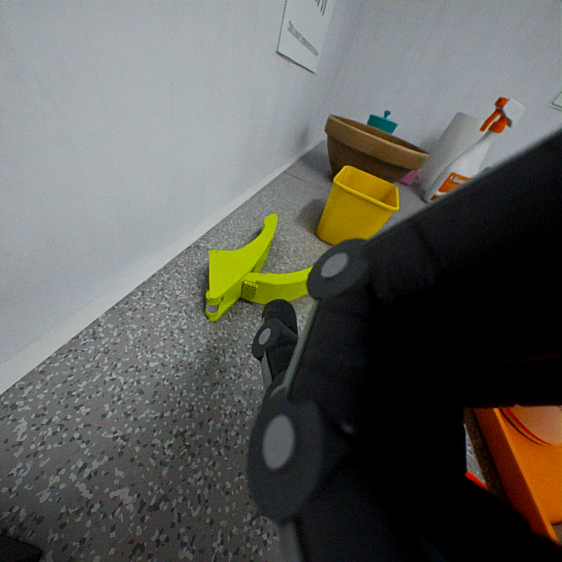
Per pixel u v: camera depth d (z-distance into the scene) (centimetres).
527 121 73.2
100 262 16.5
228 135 26.0
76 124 11.6
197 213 26.7
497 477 16.4
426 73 75.3
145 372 15.2
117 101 13.0
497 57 67.9
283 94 36.8
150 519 10.8
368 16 72.6
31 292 12.9
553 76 66.2
